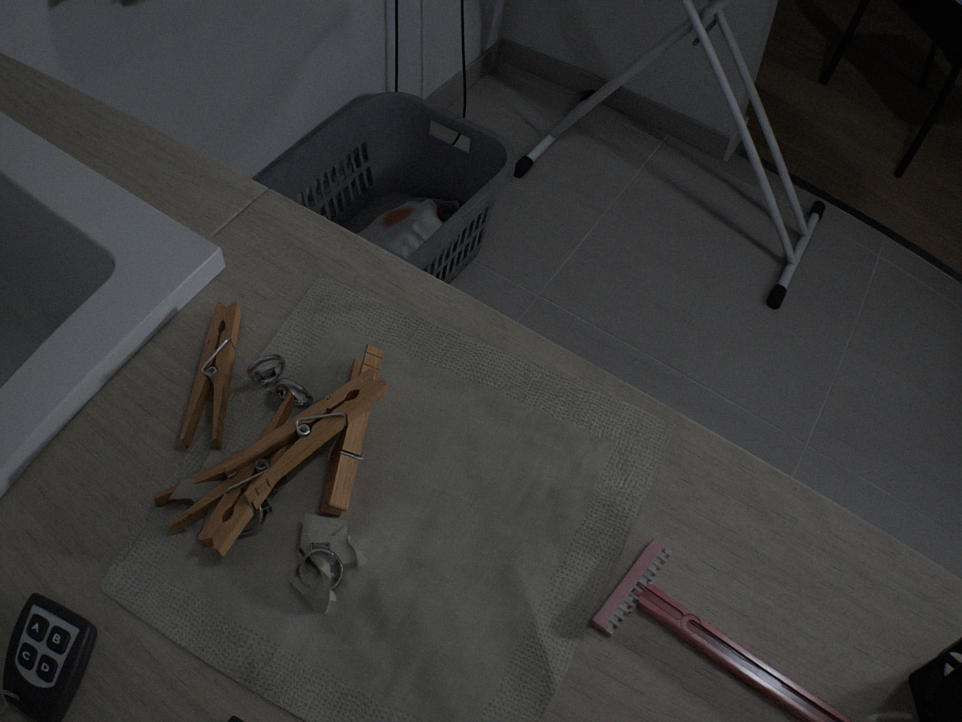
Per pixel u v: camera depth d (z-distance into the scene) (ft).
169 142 1.660
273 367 1.304
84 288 1.636
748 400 4.856
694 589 1.136
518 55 6.616
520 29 6.444
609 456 1.258
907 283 5.510
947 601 1.108
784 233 5.295
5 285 2.136
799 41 7.410
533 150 5.957
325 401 1.189
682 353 5.042
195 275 1.382
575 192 5.837
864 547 1.173
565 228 5.621
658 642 1.089
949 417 4.824
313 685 1.034
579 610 1.113
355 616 1.096
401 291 1.435
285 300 1.415
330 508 1.168
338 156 5.145
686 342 5.093
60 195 1.489
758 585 1.139
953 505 4.434
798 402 4.859
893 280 5.517
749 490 1.232
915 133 6.684
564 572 1.146
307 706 1.016
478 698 1.035
